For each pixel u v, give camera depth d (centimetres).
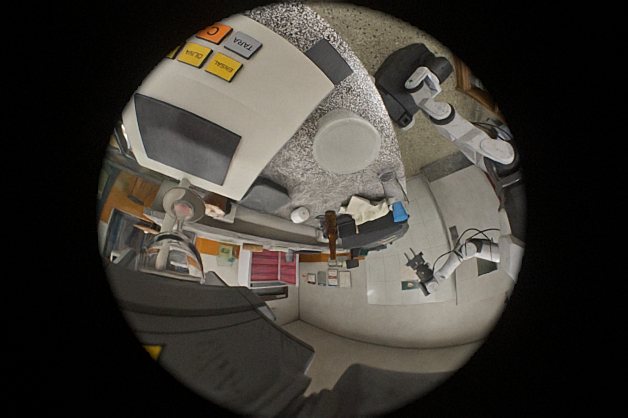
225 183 22.1
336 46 6.4
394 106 55.0
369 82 11.0
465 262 63.2
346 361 85.3
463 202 78.2
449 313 61.0
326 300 204.7
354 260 70.9
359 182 37.6
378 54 29.6
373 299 147.0
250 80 7.2
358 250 66.4
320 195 45.5
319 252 82.6
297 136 22.3
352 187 40.4
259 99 9.2
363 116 17.3
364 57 34.5
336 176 35.1
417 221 137.2
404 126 66.9
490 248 15.4
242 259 161.4
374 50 27.5
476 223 61.1
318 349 118.7
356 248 67.7
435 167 112.4
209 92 6.2
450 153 90.7
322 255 248.2
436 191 109.7
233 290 5.4
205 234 36.6
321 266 241.6
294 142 23.7
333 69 8.5
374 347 102.3
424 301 94.2
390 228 54.9
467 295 47.0
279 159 28.2
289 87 9.3
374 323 128.6
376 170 31.6
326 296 208.2
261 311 5.3
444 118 23.3
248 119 10.8
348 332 148.0
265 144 14.8
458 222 81.0
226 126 10.9
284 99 10.2
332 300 196.1
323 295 213.7
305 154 27.2
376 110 15.6
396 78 36.4
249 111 9.9
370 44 24.0
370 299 150.2
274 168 31.2
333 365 80.7
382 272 153.9
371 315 138.0
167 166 13.3
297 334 164.1
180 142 10.0
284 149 25.4
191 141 10.6
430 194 128.7
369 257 177.3
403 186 38.0
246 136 13.0
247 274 131.5
